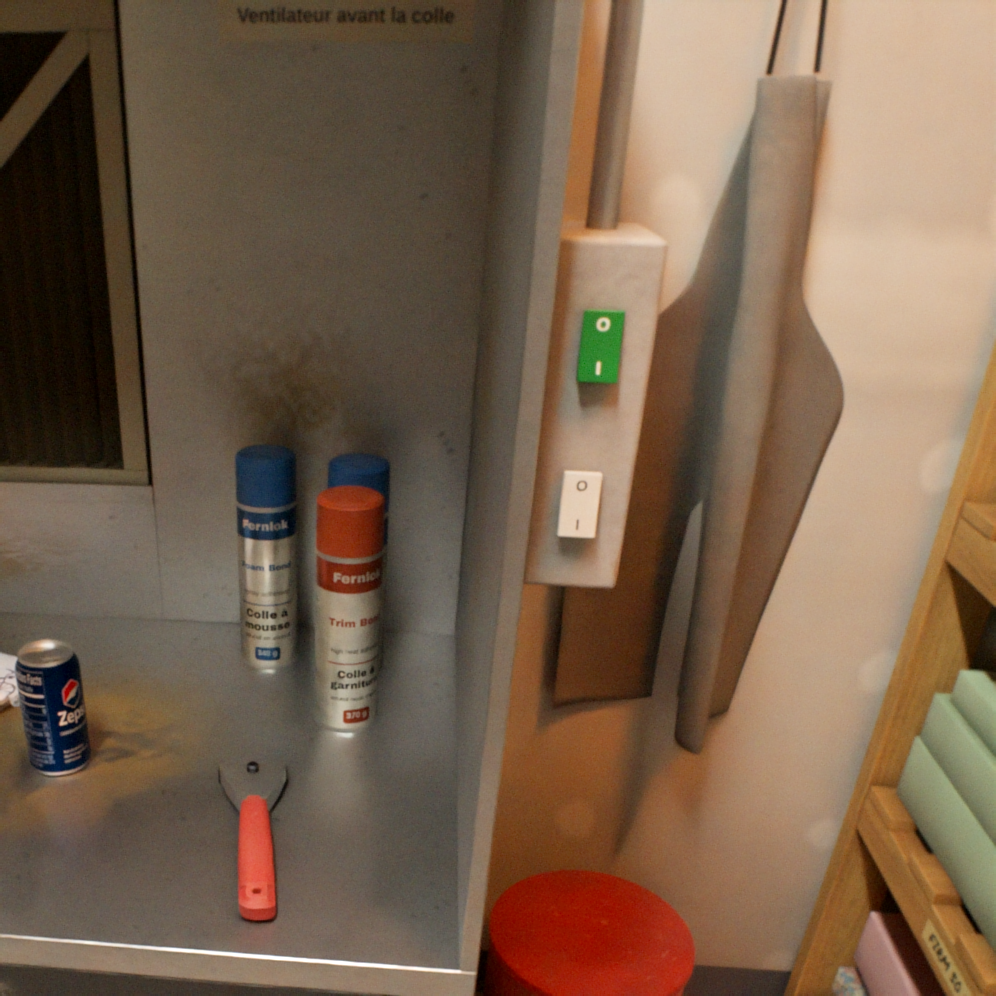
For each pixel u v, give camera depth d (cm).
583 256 54.5
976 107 114.6
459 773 96.5
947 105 114.9
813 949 172.9
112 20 97.0
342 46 96.0
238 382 114.0
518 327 58.0
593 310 55.4
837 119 117.1
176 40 97.0
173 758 103.5
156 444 118.7
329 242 105.5
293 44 96.3
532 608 154.1
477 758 72.2
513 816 174.2
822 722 159.0
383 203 103.0
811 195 117.2
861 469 138.2
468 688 89.7
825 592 147.9
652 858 175.9
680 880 177.7
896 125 116.6
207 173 103.1
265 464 106.9
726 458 127.5
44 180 107.0
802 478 138.8
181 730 108.0
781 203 114.4
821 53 108.9
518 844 177.2
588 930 150.8
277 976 80.7
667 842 173.8
